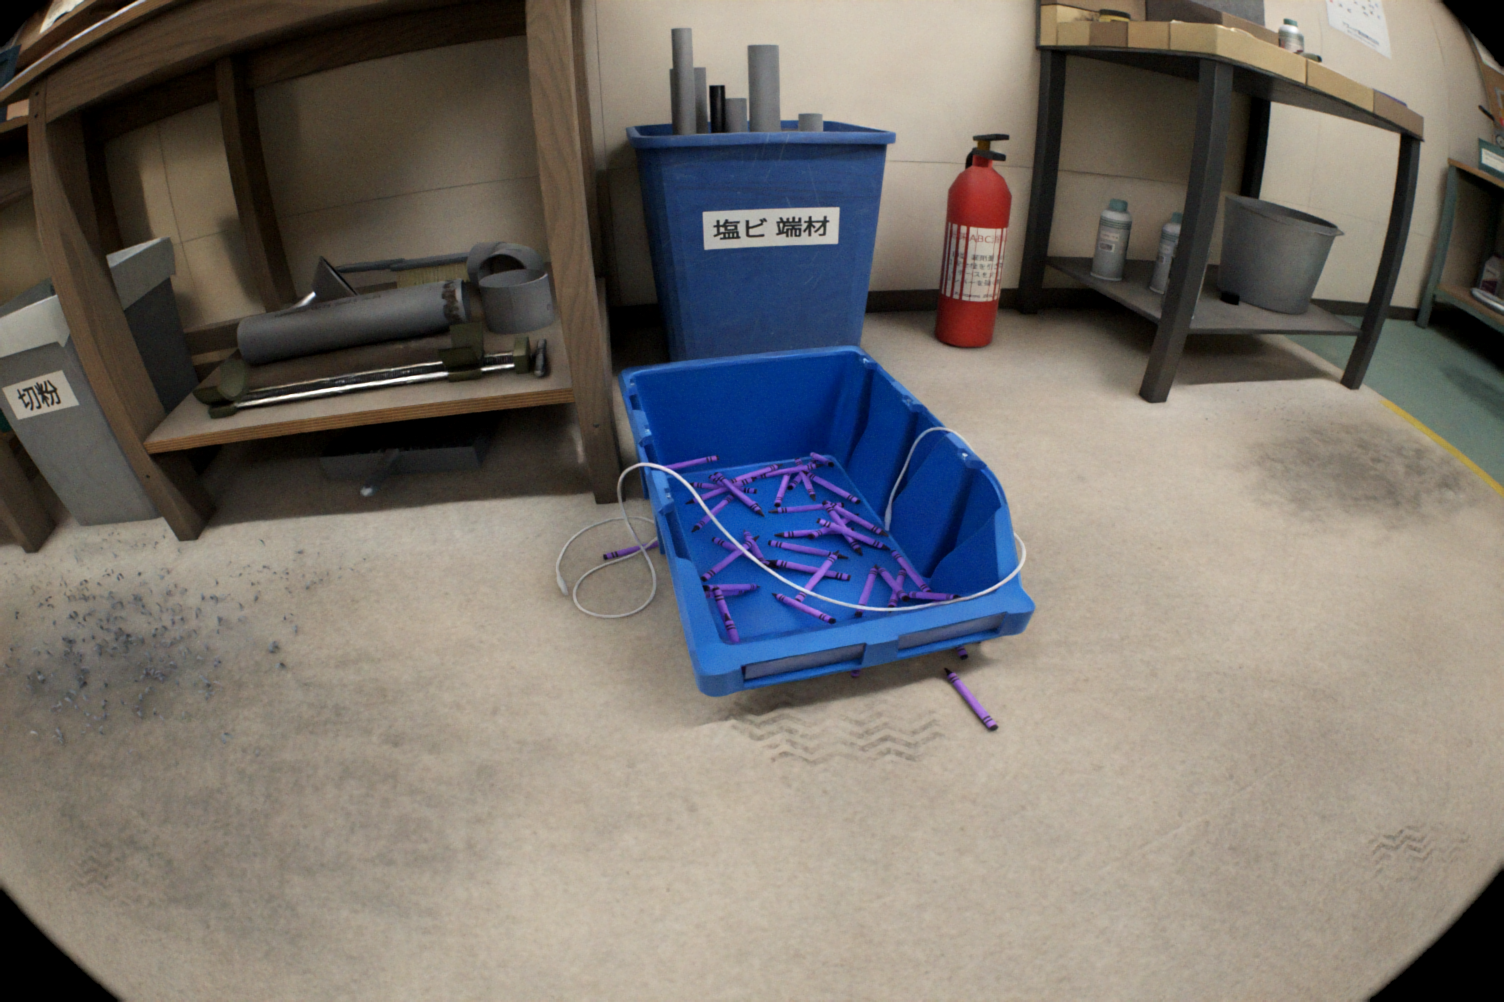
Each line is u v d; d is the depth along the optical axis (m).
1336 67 1.162
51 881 0.309
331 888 0.428
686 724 0.615
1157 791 0.508
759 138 0.908
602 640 0.711
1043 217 1.389
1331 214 1.497
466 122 1.130
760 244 1.039
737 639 0.642
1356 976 0.235
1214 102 0.783
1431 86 1.150
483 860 0.476
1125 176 1.386
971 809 0.519
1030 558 0.807
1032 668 0.657
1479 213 1.513
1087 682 0.634
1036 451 1.019
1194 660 0.642
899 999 0.362
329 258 1.249
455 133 1.140
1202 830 0.460
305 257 1.235
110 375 0.664
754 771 0.568
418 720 0.607
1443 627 0.611
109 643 0.650
